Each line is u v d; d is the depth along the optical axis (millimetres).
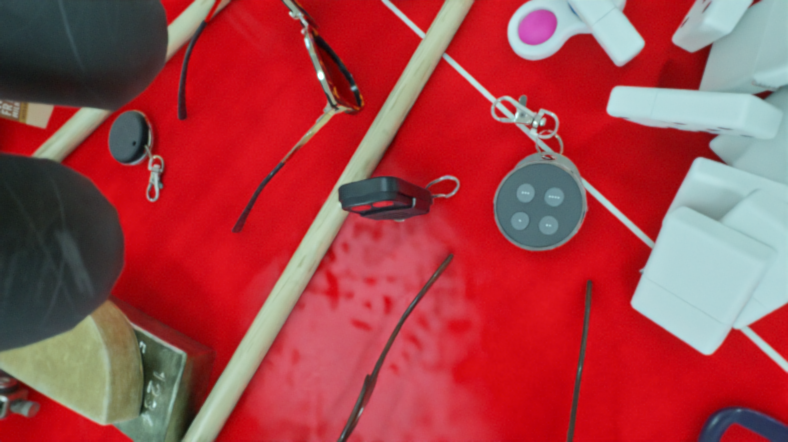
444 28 296
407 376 295
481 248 283
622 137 256
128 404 336
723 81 221
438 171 301
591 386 249
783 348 217
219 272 373
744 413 216
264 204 361
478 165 290
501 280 276
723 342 227
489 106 291
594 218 258
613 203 255
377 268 312
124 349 342
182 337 370
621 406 243
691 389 231
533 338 265
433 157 304
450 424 280
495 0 297
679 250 205
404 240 306
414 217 305
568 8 269
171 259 398
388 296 307
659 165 247
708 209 213
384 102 324
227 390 333
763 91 231
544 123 267
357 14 343
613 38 227
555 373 258
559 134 271
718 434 217
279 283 325
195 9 396
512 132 283
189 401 350
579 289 257
